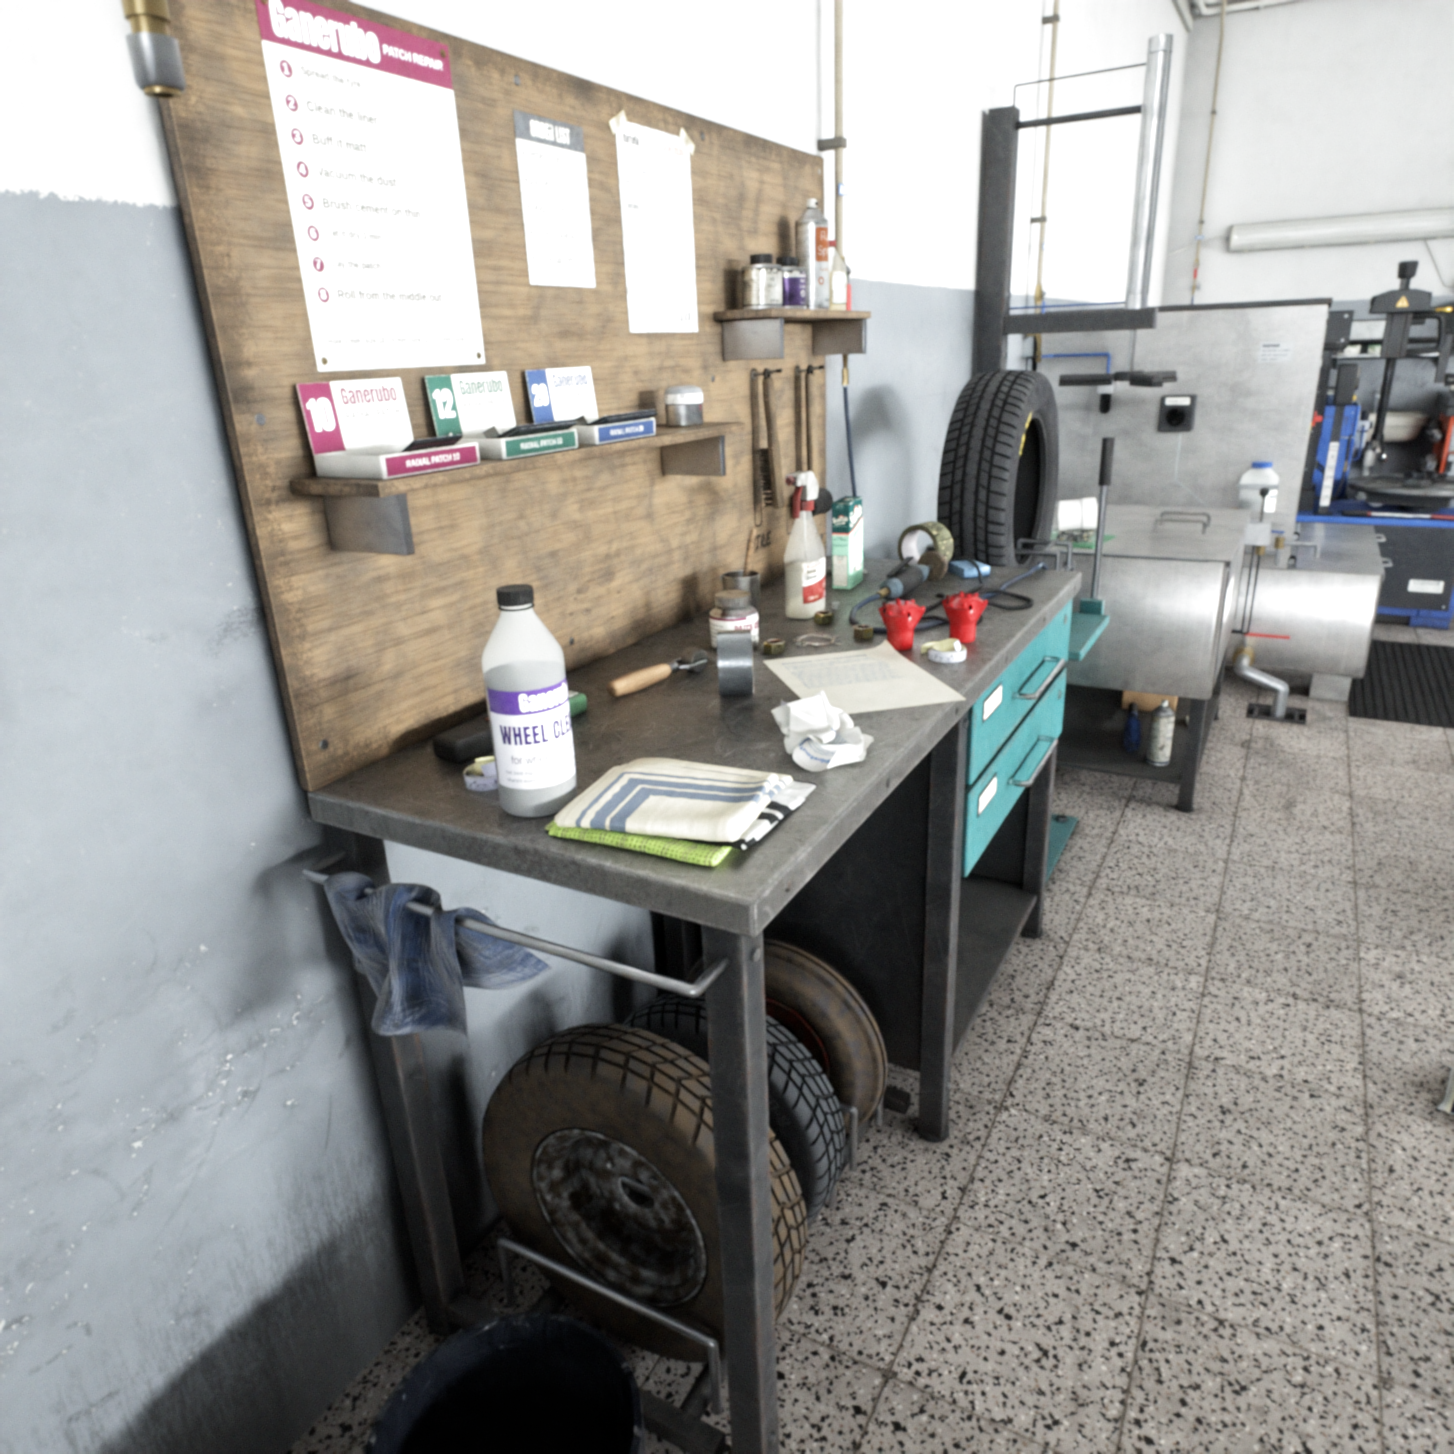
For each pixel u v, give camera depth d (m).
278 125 1.029
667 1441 1.297
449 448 1.137
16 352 0.878
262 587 1.101
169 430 1.006
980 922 2.264
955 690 1.440
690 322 1.746
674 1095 1.245
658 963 2.026
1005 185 3.057
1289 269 6.394
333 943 1.283
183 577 1.040
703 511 1.876
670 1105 1.230
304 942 1.242
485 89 1.266
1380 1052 1.985
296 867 1.216
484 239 1.301
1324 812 2.974
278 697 1.161
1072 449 4.001
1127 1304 1.490
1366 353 6.345
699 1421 1.291
